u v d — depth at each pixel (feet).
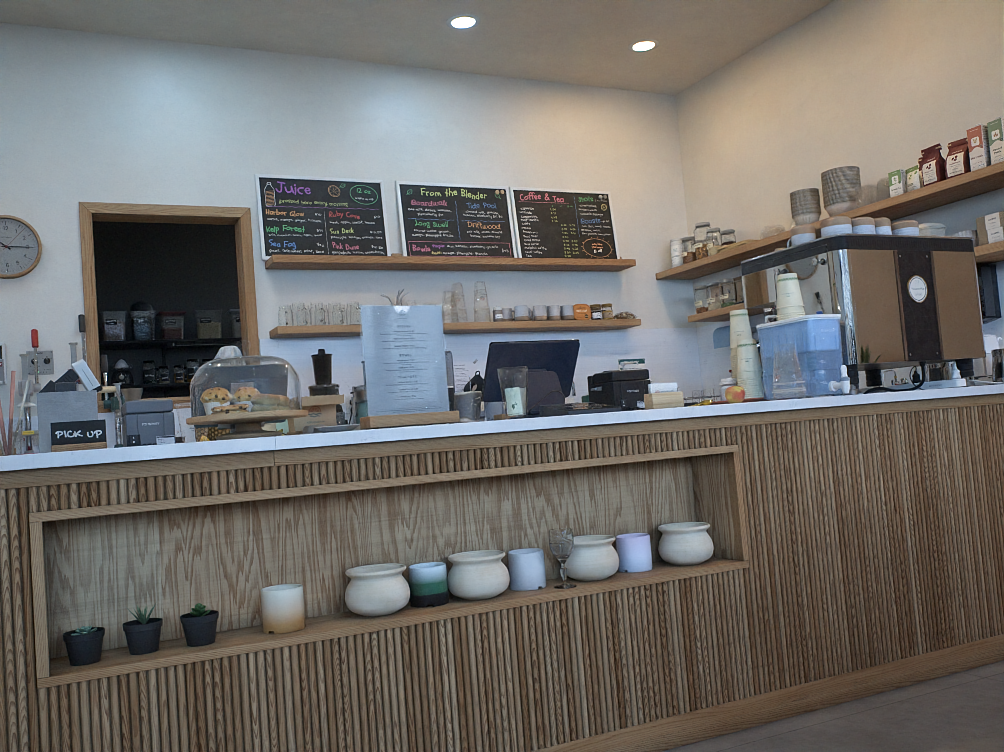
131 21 15.226
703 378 20.189
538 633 7.802
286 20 15.623
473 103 18.481
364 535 7.906
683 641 8.424
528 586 8.104
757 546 8.890
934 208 14.845
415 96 17.948
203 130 16.148
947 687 9.407
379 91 17.634
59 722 6.230
